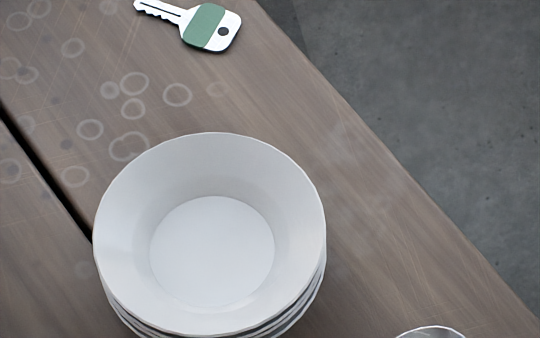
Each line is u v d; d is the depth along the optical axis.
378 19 1.596
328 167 0.622
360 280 0.594
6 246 0.610
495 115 1.494
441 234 0.603
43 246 0.609
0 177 0.628
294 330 0.584
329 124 0.633
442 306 0.586
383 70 1.565
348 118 0.635
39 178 0.627
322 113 0.637
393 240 0.603
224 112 0.639
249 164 0.587
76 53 0.660
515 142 1.472
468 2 1.564
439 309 0.585
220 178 0.590
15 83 0.653
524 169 1.456
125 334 0.587
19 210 0.619
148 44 0.660
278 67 0.650
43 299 0.597
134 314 0.549
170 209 0.590
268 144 0.585
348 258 0.599
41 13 0.673
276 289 0.559
